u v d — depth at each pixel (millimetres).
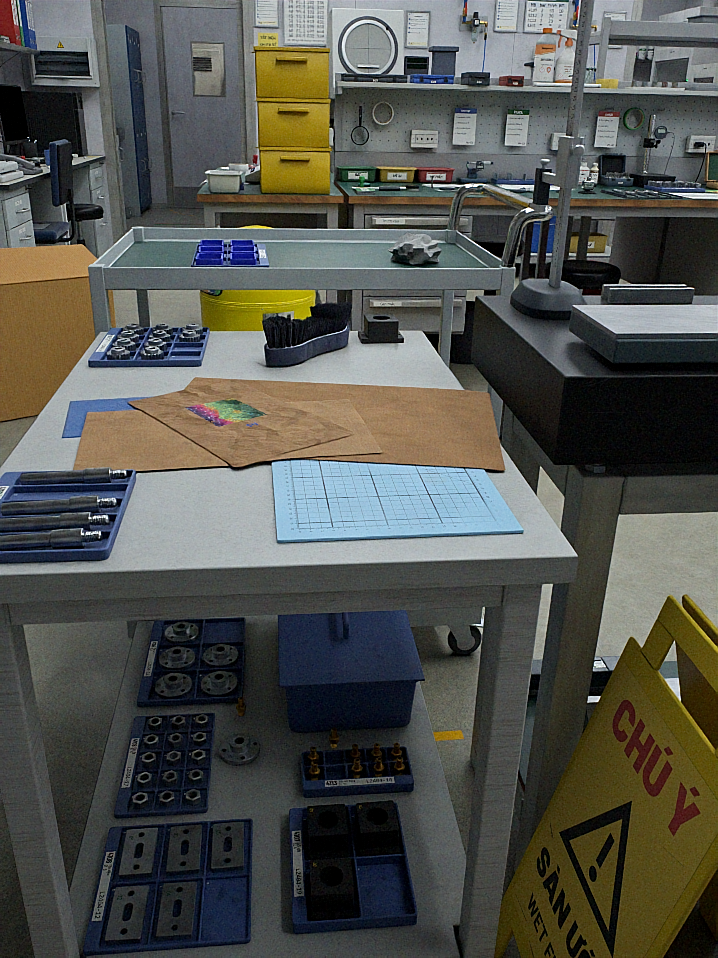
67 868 1283
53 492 788
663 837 866
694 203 3200
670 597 944
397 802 1135
